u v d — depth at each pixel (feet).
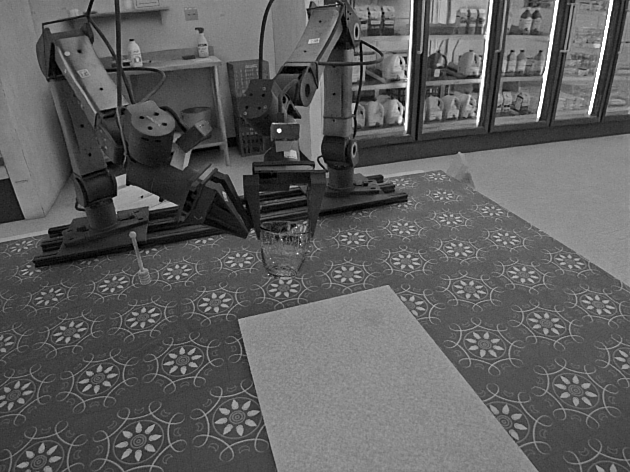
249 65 11.447
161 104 12.347
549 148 12.745
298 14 9.648
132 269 2.663
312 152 10.850
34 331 2.132
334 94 3.019
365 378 1.804
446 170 11.126
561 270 2.484
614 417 1.540
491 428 1.542
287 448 1.513
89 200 2.718
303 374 1.837
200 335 2.099
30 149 9.057
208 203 1.991
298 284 2.467
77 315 2.253
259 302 2.327
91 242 2.826
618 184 10.068
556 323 2.066
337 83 2.941
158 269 2.655
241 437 1.574
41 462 1.451
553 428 1.529
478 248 2.752
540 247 2.733
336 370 1.852
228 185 2.112
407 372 1.823
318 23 2.539
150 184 1.980
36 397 1.734
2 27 8.059
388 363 1.876
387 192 3.606
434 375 1.799
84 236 2.840
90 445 1.531
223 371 1.881
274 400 1.714
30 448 1.503
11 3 8.644
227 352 1.988
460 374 1.795
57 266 2.720
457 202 3.400
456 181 3.804
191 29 11.618
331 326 2.113
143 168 1.953
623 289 2.279
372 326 2.101
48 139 10.416
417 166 11.451
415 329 2.068
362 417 1.625
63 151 11.598
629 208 8.820
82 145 2.554
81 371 1.881
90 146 2.595
